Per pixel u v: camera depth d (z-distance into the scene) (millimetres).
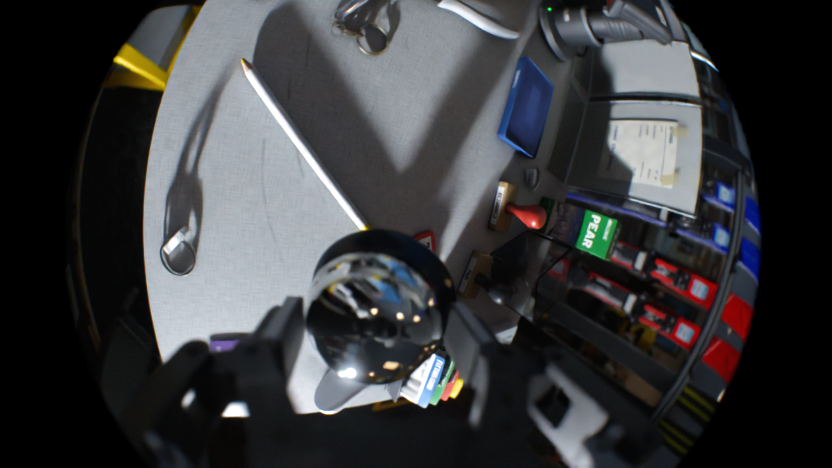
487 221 303
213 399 56
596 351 4962
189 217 146
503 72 243
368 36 166
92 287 483
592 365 715
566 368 70
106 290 549
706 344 345
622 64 268
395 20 170
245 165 158
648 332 3356
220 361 61
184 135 126
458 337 105
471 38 209
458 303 119
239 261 176
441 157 241
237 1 104
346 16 146
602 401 53
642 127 245
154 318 143
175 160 128
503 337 390
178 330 159
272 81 147
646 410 480
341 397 210
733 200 327
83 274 430
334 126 182
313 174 187
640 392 3758
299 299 104
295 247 198
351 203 203
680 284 494
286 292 205
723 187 366
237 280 180
